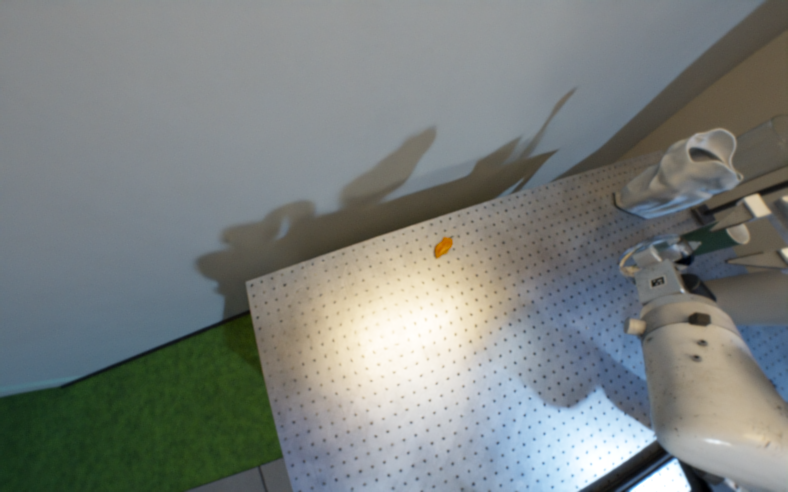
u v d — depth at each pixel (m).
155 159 0.314
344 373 0.437
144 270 0.534
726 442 0.111
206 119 0.299
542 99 0.531
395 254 0.504
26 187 0.257
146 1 0.175
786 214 0.182
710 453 0.119
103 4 0.166
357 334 0.457
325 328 0.460
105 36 0.182
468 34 0.326
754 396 0.115
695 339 0.154
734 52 0.604
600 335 0.457
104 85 0.212
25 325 0.500
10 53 0.169
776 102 0.653
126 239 0.421
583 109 0.630
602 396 0.422
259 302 0.474
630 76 0.546
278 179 0.464
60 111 0.212
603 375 0.434
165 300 0.717
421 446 0.402
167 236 0.469
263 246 0.676
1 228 0.285
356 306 0.473
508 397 0.425
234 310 1.086
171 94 0.252
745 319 0.396
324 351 0.448
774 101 0.655
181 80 0.244
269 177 0.449
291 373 0.436
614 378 0.432
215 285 0.773
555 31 0.361
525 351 0.449
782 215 0.185
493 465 0.392
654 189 0.445
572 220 0.532
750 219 0.201
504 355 0.447
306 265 0.497
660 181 0.432
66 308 0.517
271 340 0.453
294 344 0.451
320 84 0.323
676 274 0.205
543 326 0.462
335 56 0.295
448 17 0.294
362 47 0.296
